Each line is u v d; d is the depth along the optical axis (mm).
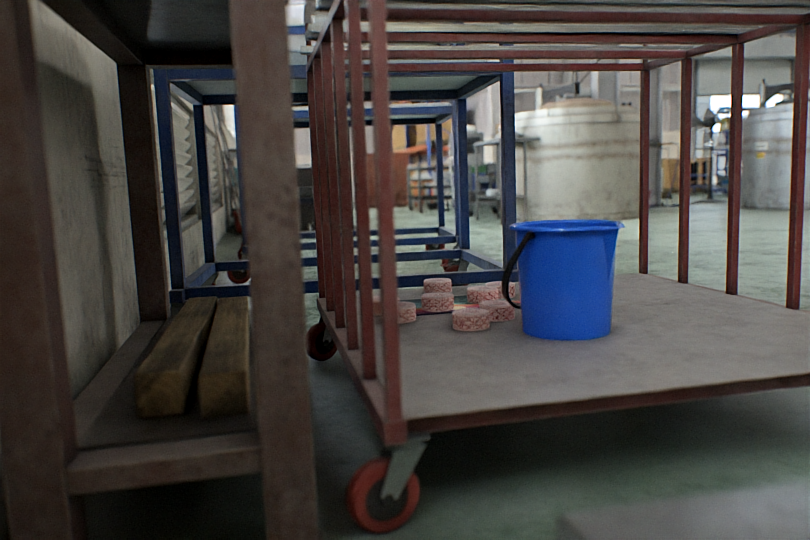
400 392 1116
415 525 1190
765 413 1659
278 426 1045
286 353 1034
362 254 1325
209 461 1035
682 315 1822
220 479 1405
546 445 1516
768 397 1772
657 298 2071
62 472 988
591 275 1573
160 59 1986
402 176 13515
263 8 967
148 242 2036
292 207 1009
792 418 1620
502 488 1317
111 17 1569
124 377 1464
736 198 2052
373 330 1349
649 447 1484
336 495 1314
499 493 1297
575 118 7806
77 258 1721
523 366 1400
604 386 1252
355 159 1300
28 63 950
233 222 8356
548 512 1218
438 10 1545
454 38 1809
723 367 1341
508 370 1376
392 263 1087
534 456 1460
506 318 1834
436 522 1198
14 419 965
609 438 1542
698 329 1659
